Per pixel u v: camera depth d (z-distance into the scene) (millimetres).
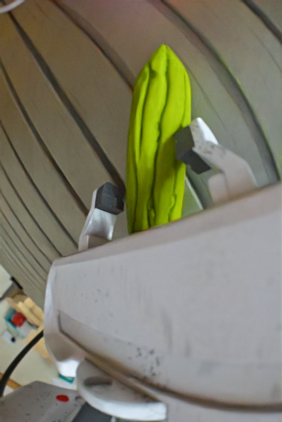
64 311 89
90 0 59
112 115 111
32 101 124
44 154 152
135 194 96
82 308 73
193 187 123
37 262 293
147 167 84
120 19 69
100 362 54
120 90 100
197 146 61
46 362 1043
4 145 168
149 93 68
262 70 63
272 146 85
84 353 63
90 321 66
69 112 122
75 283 84
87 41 83
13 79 115
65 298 91
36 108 127
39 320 732
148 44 77
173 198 94
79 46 87
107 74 96
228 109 85
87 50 88
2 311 985
